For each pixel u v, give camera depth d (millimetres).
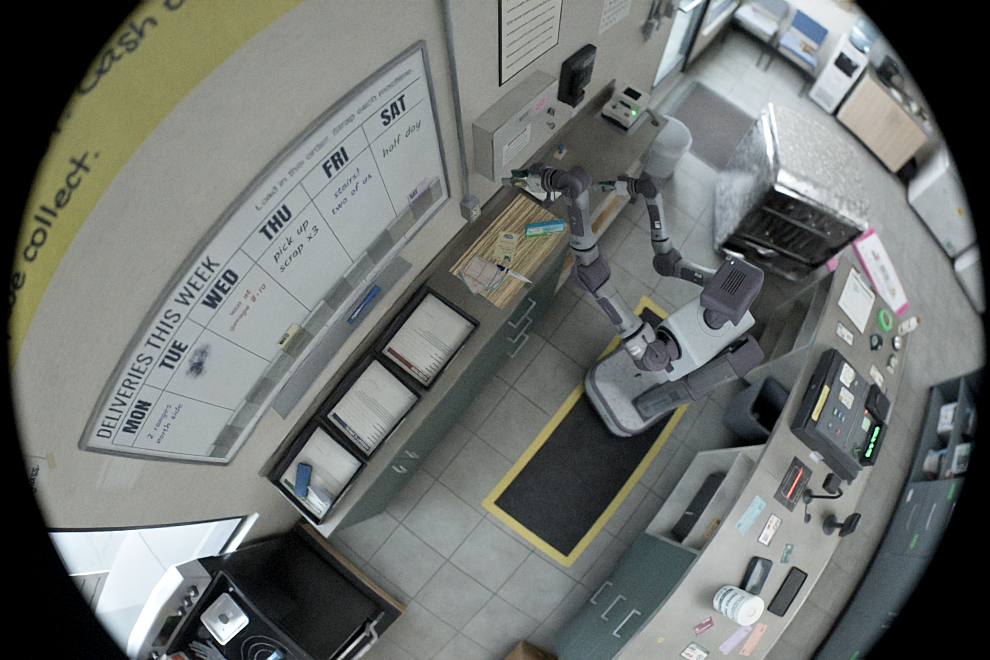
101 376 581
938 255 2799
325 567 2006
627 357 2280
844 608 1987
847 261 1730
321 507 1474
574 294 2658
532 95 1267
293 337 1149
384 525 2303
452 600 2182
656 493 2335
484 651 2086
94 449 603
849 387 1418
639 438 2420
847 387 1420
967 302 2654
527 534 2287
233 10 407
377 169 1008
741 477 1760
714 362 1356
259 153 676
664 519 2183
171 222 586
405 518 2316
